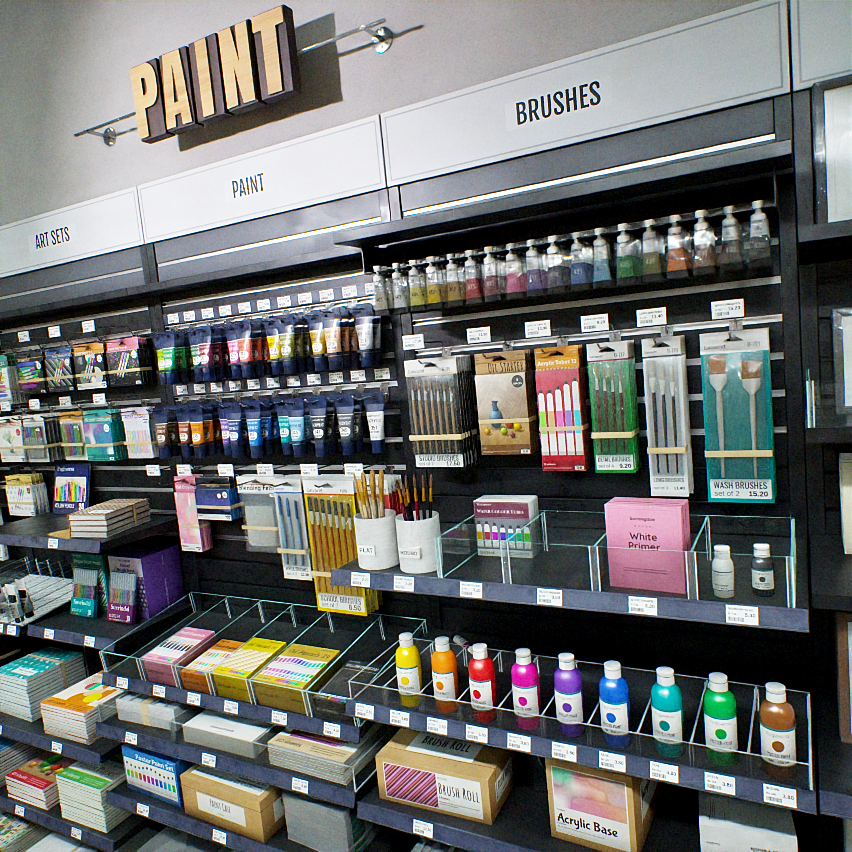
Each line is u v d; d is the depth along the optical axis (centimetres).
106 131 228.9
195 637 196.0
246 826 174.2
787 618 105.8
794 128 131.1
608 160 148.4
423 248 172.3
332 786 156.5
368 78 180.7
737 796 112.7
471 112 160.4
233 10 198.2
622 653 161.2
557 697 130.1
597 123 147.4
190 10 205.6
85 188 238.3
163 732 188.8
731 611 109.6
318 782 158.5
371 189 175.8
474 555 149.7
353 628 200.1
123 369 222.5
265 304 198.2
